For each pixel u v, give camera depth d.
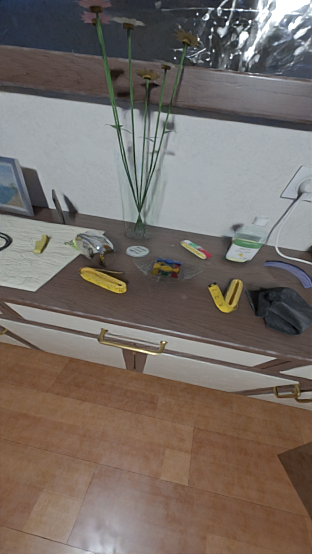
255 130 0.379
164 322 0.301
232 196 0.496
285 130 0.371
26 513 0.562
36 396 0.797
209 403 0.846
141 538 0.549
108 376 0.890
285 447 0.751
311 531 0.593
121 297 0.335
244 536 0.572
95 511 0.579
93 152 0.472
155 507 0.597
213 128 0.389
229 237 0.606
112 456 0.678
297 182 0.434
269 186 0.459
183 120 0.388
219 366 0.449
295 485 0.670
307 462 0.723
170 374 0.676
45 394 0.806
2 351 0.929
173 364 0.528
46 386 0.830
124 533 0.553
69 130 0.442
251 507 0.619
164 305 0.330
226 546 0.554
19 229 0.482
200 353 0.390
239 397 0.879
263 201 0.492
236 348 0.291
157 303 0.332
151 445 0.713
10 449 0.664
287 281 0.430
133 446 0.705
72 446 0.688
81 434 0.716
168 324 0.299
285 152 0.399
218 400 0.860
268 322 0.316
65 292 0.330
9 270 0.355
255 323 0.320
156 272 0.389
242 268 0.454
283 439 0.771
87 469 0.646
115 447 0.698
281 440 0.768
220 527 0.580
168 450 0.707
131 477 0.643
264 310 0.315
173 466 0.675
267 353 0.283
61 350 0.700
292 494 0.652
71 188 0.569
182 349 0.391
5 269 0.356
